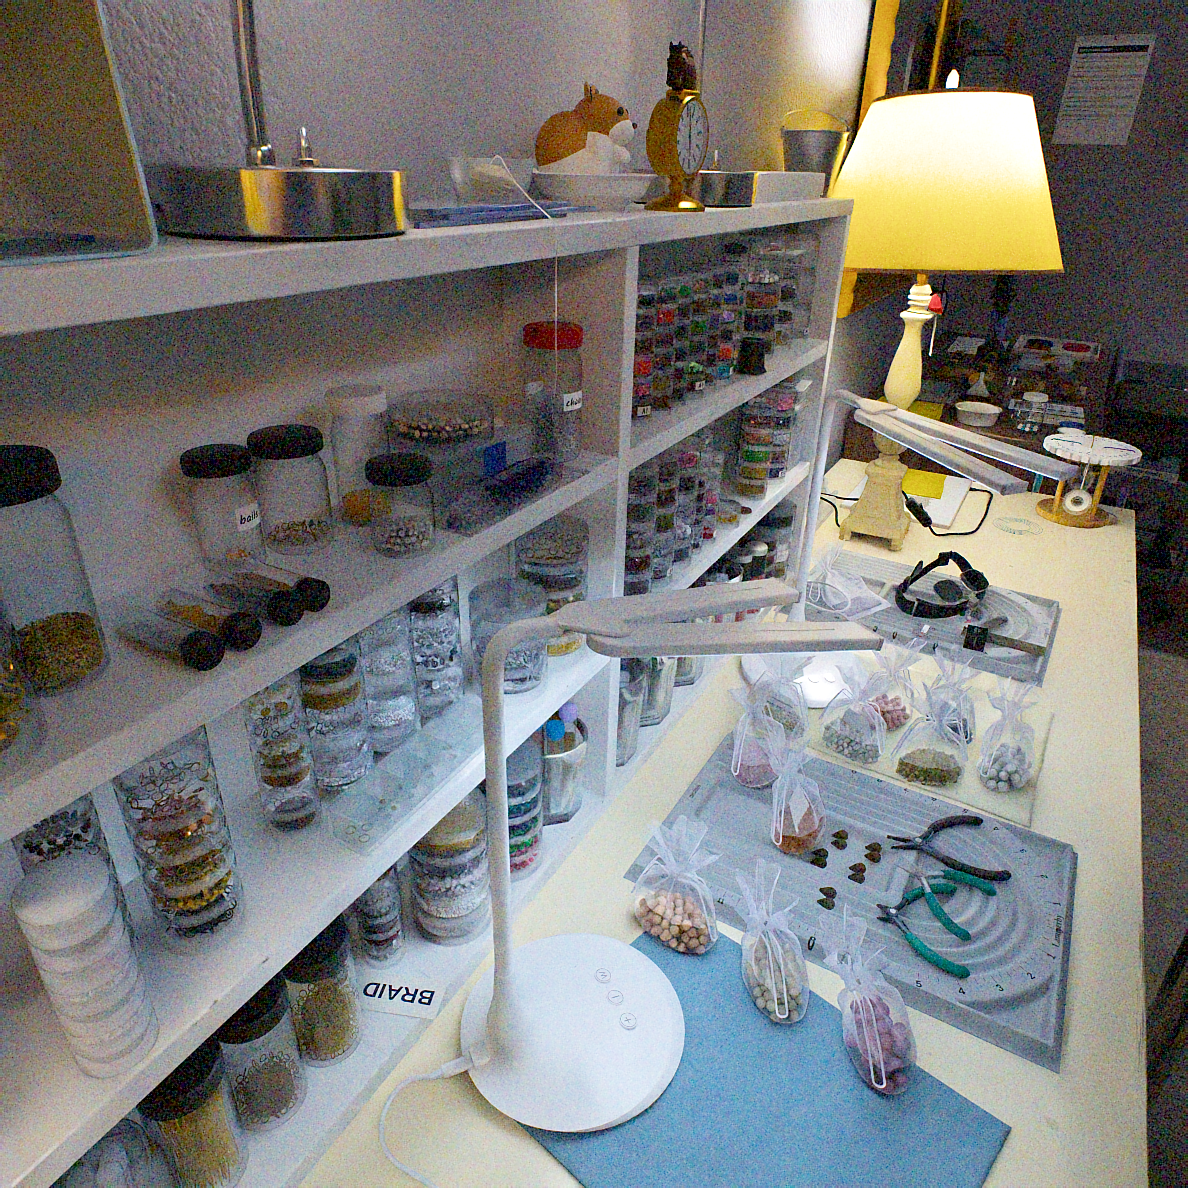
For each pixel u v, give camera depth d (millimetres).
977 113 1039
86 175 295
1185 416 2480
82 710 331
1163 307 2772
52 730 319
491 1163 514
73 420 378
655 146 622
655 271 836
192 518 444
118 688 345
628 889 709
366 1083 538
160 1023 390
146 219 292
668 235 610
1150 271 2752
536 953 636
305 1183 501
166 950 426
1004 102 1042
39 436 367
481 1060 553
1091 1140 535
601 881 717
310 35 455
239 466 416
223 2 409
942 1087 560
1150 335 2819
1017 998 612
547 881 713
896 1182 507
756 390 876
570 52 659
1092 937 677
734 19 893
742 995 618
